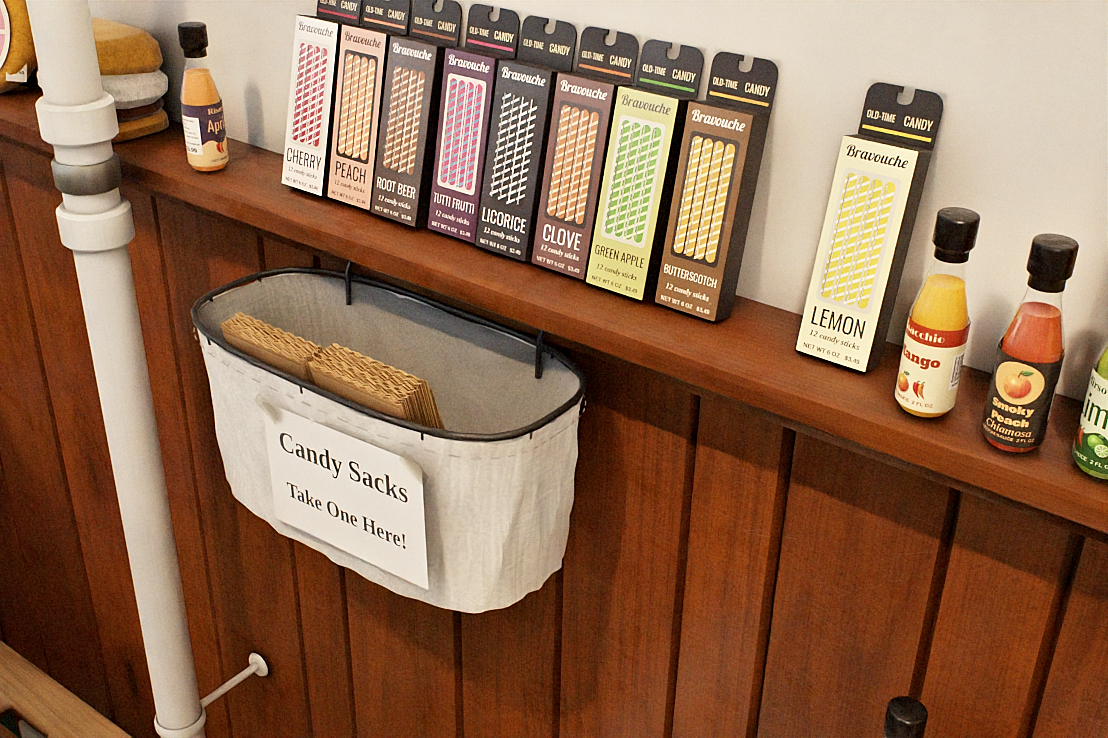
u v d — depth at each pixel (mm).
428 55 1076
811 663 1092
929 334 810
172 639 1512
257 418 1123
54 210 1591
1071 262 745
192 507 1662
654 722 1249
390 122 1114
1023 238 856
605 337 971
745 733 1174
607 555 1198
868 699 1068
